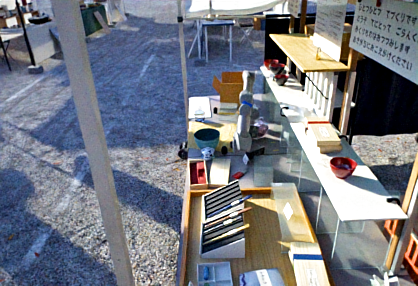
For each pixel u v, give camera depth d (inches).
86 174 124.81
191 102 113.73
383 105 125.09
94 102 24.83
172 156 134.87
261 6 107.46
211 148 80.47
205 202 64.08
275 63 103.56
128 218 102.03
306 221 57.85
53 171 127.53
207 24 251.66
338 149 59.18
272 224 59.03
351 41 57.81
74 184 119.21
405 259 53.33
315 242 53.46
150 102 190.21
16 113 181.44
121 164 130.68
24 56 305.74
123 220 101.38
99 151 26.22
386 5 46.27
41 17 280.04
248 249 54.03
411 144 137.68
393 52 44.89
